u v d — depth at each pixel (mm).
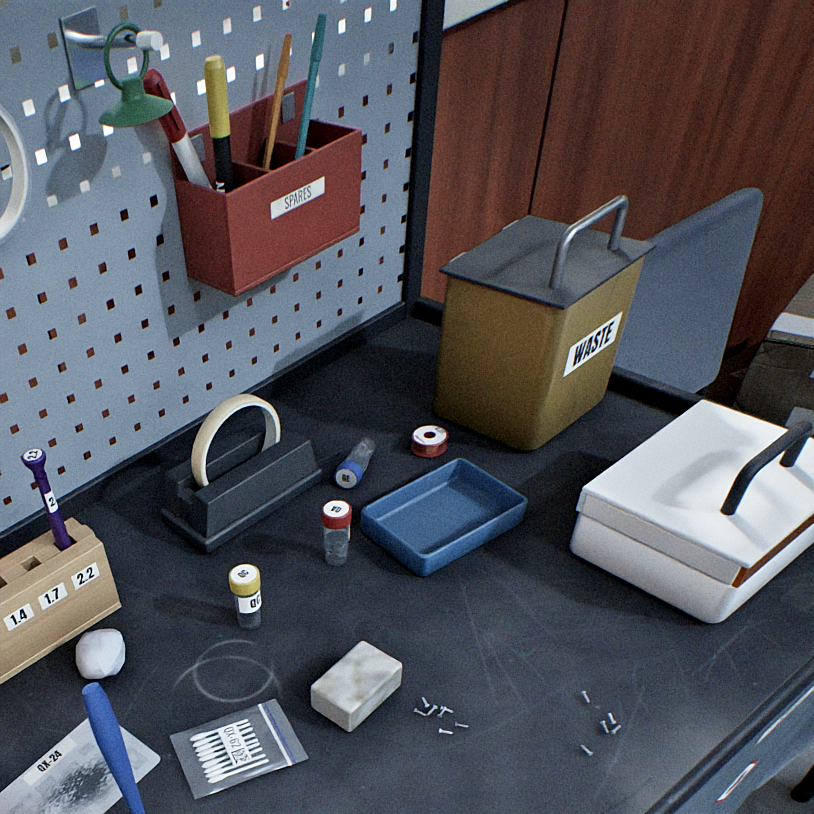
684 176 1008
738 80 958
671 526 462
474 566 544
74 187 506
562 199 889
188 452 681
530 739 453
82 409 606
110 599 564
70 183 503
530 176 837
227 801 460
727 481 477
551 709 463
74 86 471
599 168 897
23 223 500
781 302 1426
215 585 574
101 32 464
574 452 600
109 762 370
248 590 509
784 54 984
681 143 963
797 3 940
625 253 539
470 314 570
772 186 1159
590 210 932
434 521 574
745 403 1143
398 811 439
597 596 510
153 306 592
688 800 467
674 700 454
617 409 623
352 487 611
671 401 607
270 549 588
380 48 580
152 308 592
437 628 515
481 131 759
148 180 533
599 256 542
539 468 595
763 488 469
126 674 534
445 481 595
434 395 642
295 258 572
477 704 474
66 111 478
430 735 466
